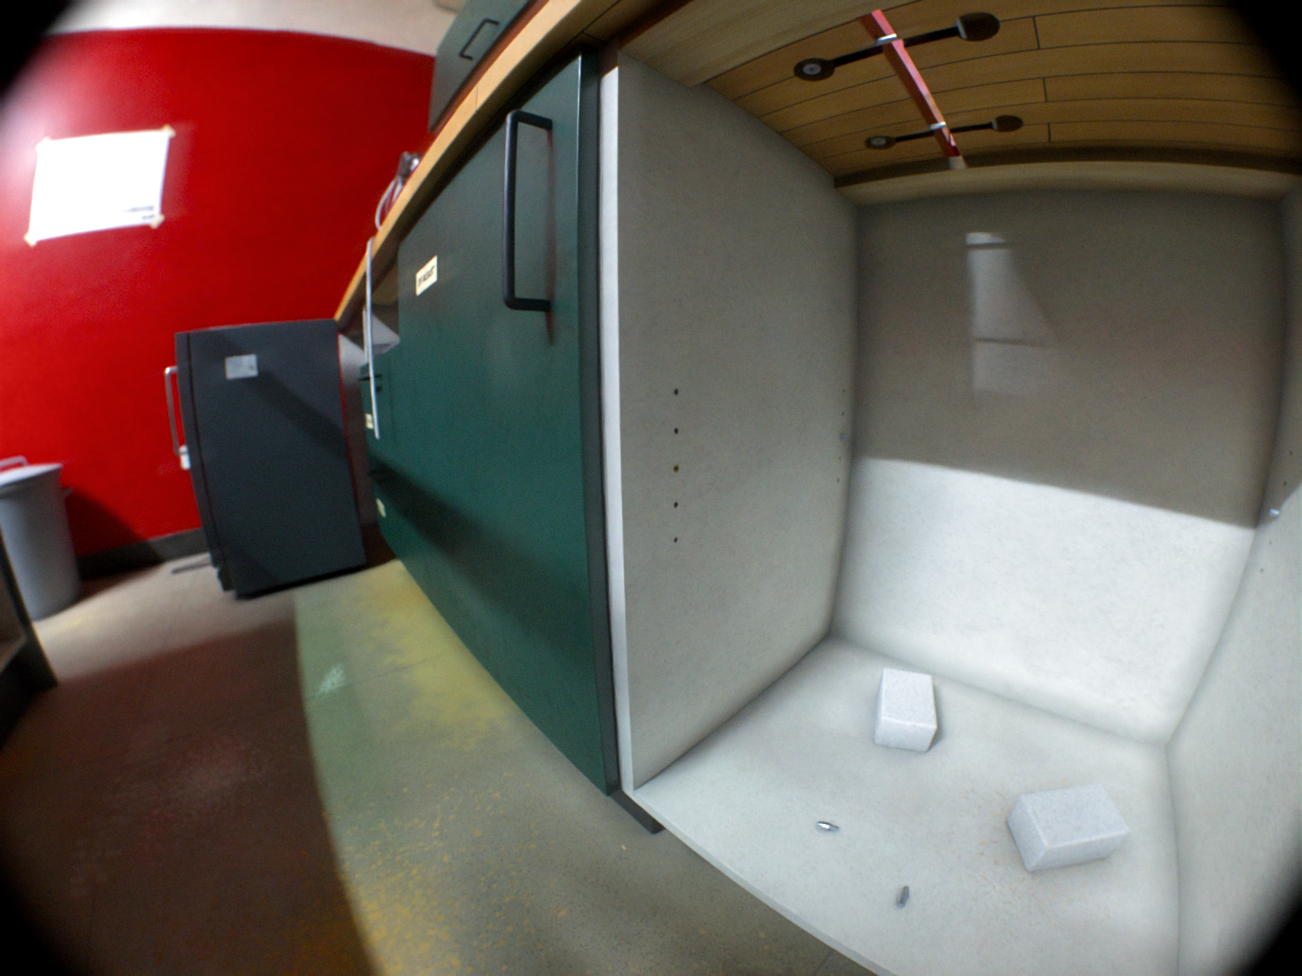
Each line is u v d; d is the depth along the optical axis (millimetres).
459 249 453
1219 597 279
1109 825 236
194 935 227
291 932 287
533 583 442
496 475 461
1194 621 304
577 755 460
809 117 353
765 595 527
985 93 246
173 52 712
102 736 435
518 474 420
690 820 386
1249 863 98
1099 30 124
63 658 575
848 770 432
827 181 476
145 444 1140
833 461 594
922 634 596
